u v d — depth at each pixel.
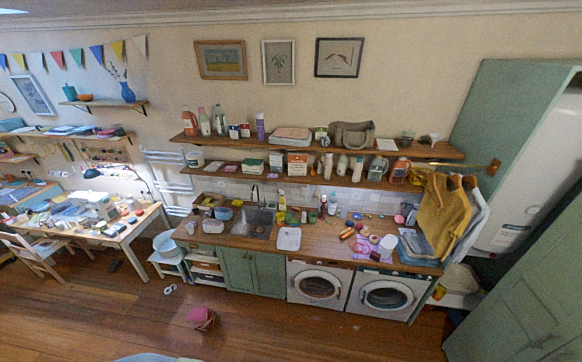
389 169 1.898
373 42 1.429
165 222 2.740
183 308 2.256
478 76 1.398
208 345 1.971
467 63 1.402
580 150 1.087
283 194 2.112
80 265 2.726
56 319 2.181
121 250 2.921
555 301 1.060
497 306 1.384
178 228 2.031
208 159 2.183
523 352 1.192
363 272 1.807
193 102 1.879
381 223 2.050
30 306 2.296
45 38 1.802
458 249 1.322
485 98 1.322
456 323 2.053
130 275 2.596
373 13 1.330
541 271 1.138
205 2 1.264
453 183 1.334
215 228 1.926
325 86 1.625
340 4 1.307
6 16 1.642
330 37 1.455
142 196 2.664
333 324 2.106
